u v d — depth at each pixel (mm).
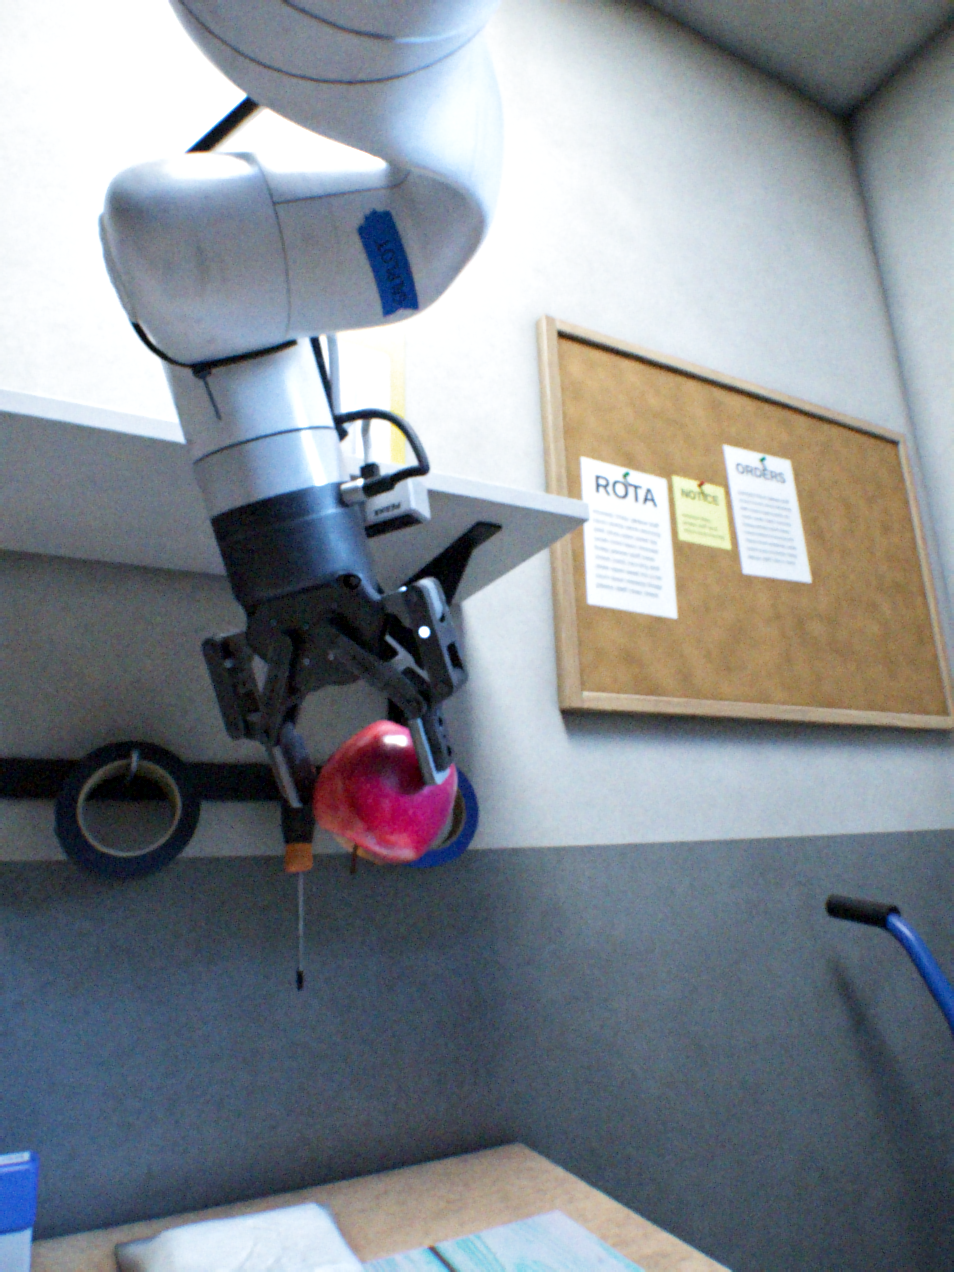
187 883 719
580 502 695
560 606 971
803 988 1024
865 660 1226
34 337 776
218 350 321
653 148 1333
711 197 1375
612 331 1166
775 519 1207
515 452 1023
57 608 726
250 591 380
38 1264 559
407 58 173
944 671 1307
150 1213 640
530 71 1235
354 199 303
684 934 958
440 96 198
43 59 853
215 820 744
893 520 1358
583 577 1005
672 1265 544
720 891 1000
